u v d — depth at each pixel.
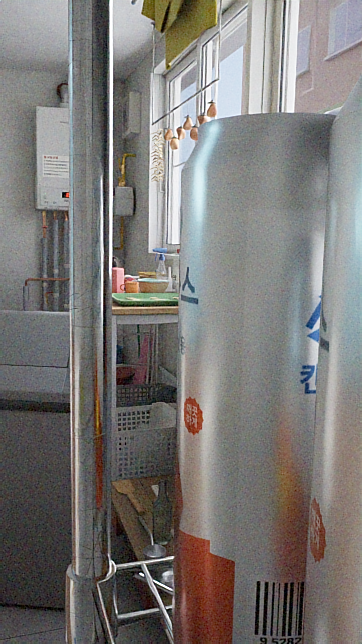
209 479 0.185
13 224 4.252
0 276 4.276
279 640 0.184
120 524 1.968
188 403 0.191
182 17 1.734
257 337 0.171
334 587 0.108
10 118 4.144
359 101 0.099
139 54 3.724
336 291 0.106
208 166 0.174
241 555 0.182
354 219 0.099
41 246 4.336
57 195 4.082
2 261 4.265
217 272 0.175
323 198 0.165
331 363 0.108
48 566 1.650
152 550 1.748
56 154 4.049
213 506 0.185
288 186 0.164
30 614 1.658
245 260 0.170
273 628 0.183
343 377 0.104
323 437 0.112
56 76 4.199
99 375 0.257
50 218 4.327
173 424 2.673
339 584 0.106
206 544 0.189
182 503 0.199
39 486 1.618
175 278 2.833
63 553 1.639
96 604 0.255
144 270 3.915
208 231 0.176
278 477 0.176
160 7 1.775
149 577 0.273
